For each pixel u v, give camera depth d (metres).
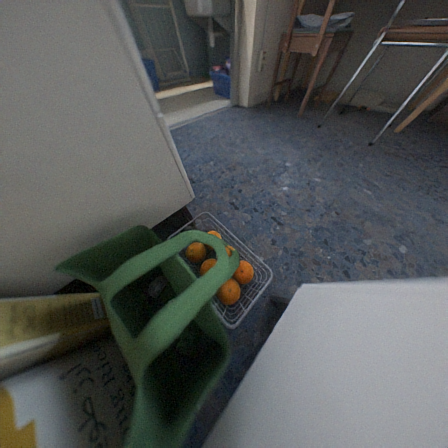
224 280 0.232
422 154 0.793
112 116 0.175
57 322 0.224
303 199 0.601
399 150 0.822
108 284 0.192
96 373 0.241
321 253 0.458
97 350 0.273
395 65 1.170
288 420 0.109
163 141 0.241
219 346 0.276
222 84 1.420
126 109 0.180
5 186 0.149
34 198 0.170
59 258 0.238
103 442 0.191
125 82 0.165
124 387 0.260
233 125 1.062
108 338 0.315
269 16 0.917
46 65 0.123
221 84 1.410
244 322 0.354
